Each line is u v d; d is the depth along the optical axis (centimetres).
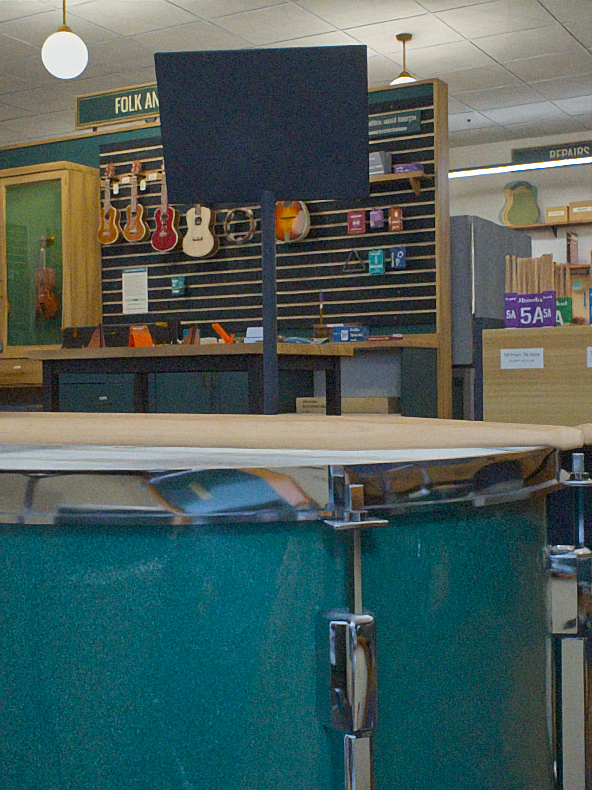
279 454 63.2
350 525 40.1
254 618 41.3
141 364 436.4
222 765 41.2
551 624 53.4
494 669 46.7
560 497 282.5
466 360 647.5
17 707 42.3
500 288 690.3
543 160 914.3
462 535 45.2
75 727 41.6
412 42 729.9
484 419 256.0
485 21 689.0
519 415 251.9
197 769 41.2
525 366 250.9
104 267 731.9
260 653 41.4
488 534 46.4
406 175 609.3
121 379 664.8
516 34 716.3
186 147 118.7
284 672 41.6
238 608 41.2
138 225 704.2
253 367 409.5
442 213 618.7
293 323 661.6
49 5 647.3
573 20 689.5
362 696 40.3
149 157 711.9
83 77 801.9
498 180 1041.3
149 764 41.2
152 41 719.8
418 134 619.3
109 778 41.4
